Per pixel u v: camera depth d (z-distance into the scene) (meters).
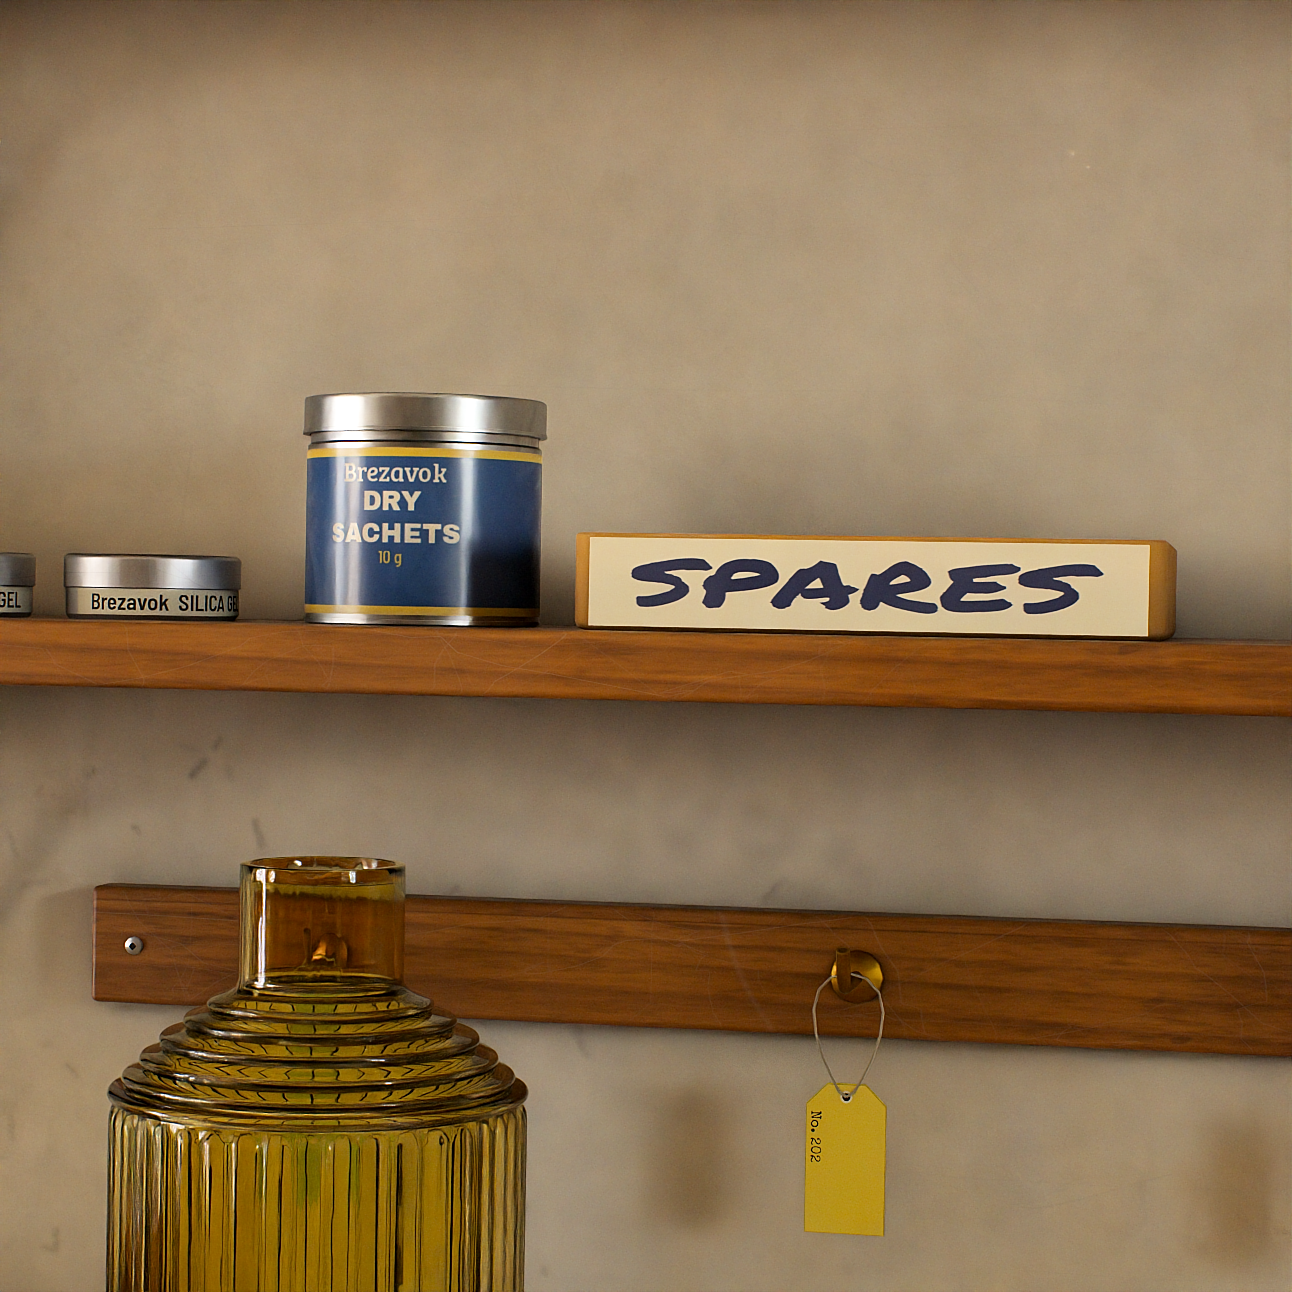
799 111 1.229
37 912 1.298
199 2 1.279
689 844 1.241
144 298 1.285
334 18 1.267
